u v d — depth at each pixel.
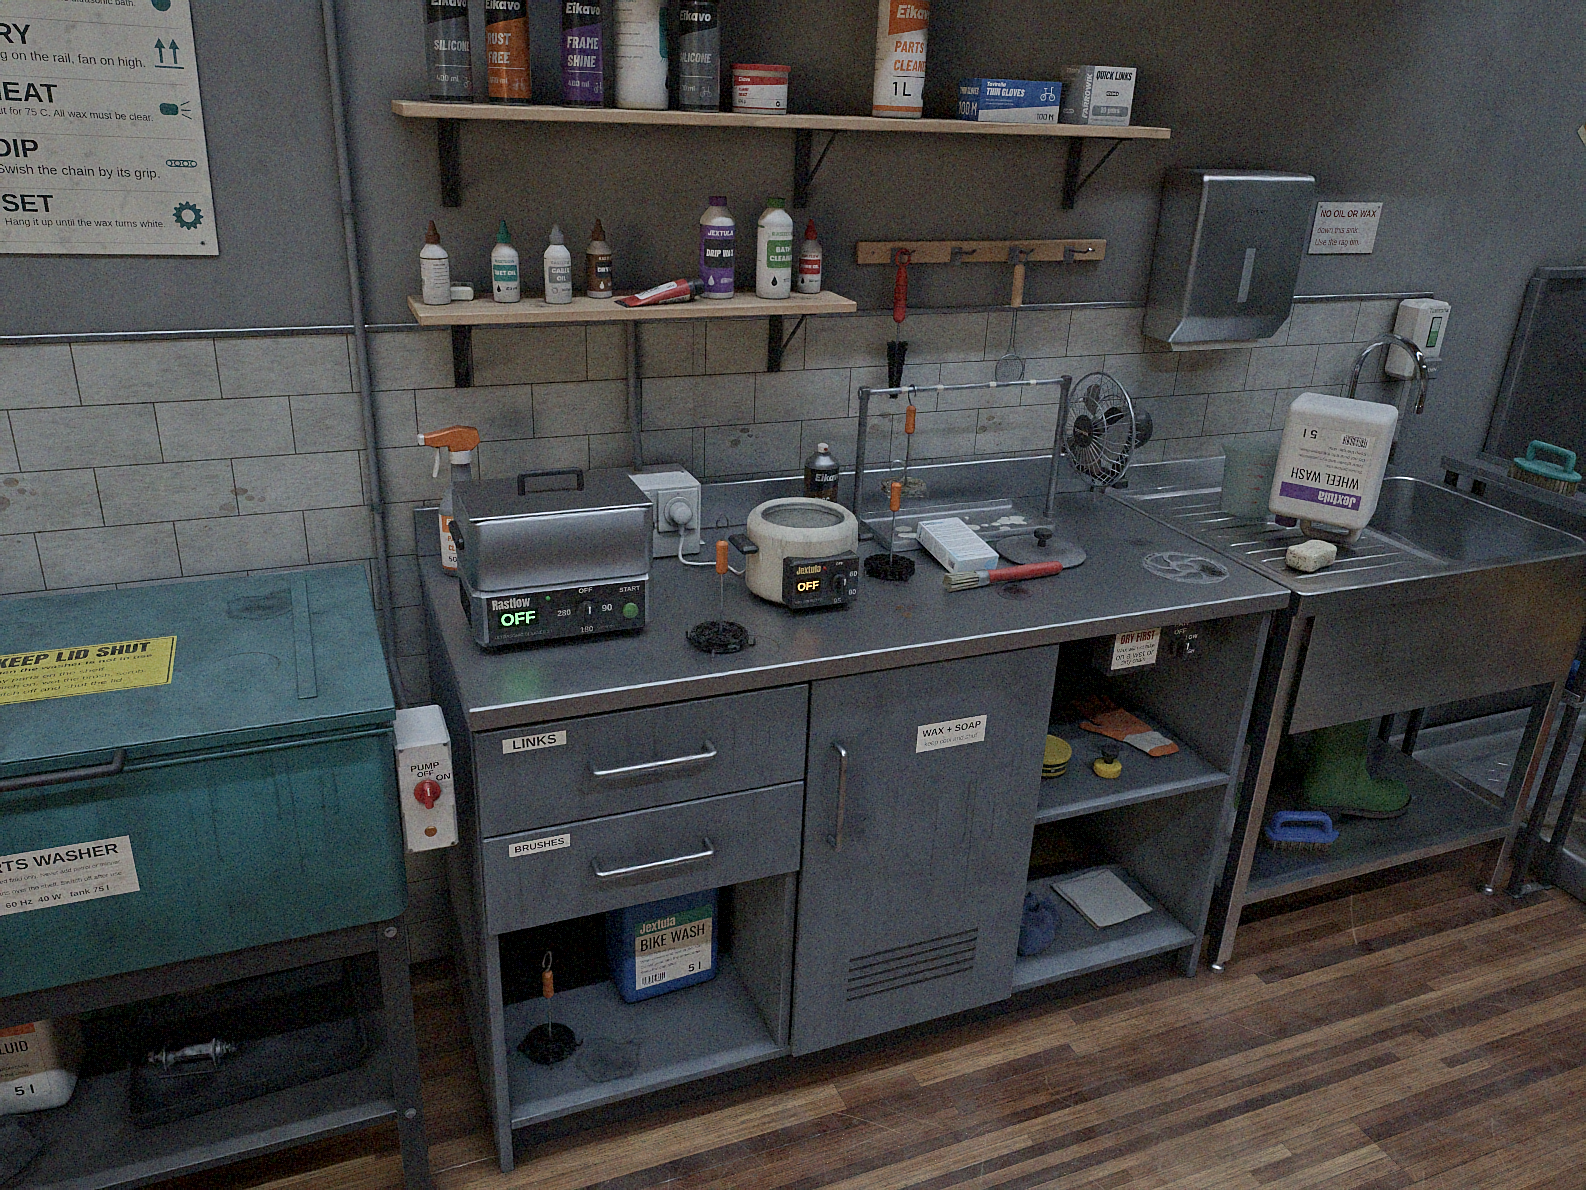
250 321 1.934
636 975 2.225
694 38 1.893
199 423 1.959
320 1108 1.880
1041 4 2.240
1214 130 2.484
